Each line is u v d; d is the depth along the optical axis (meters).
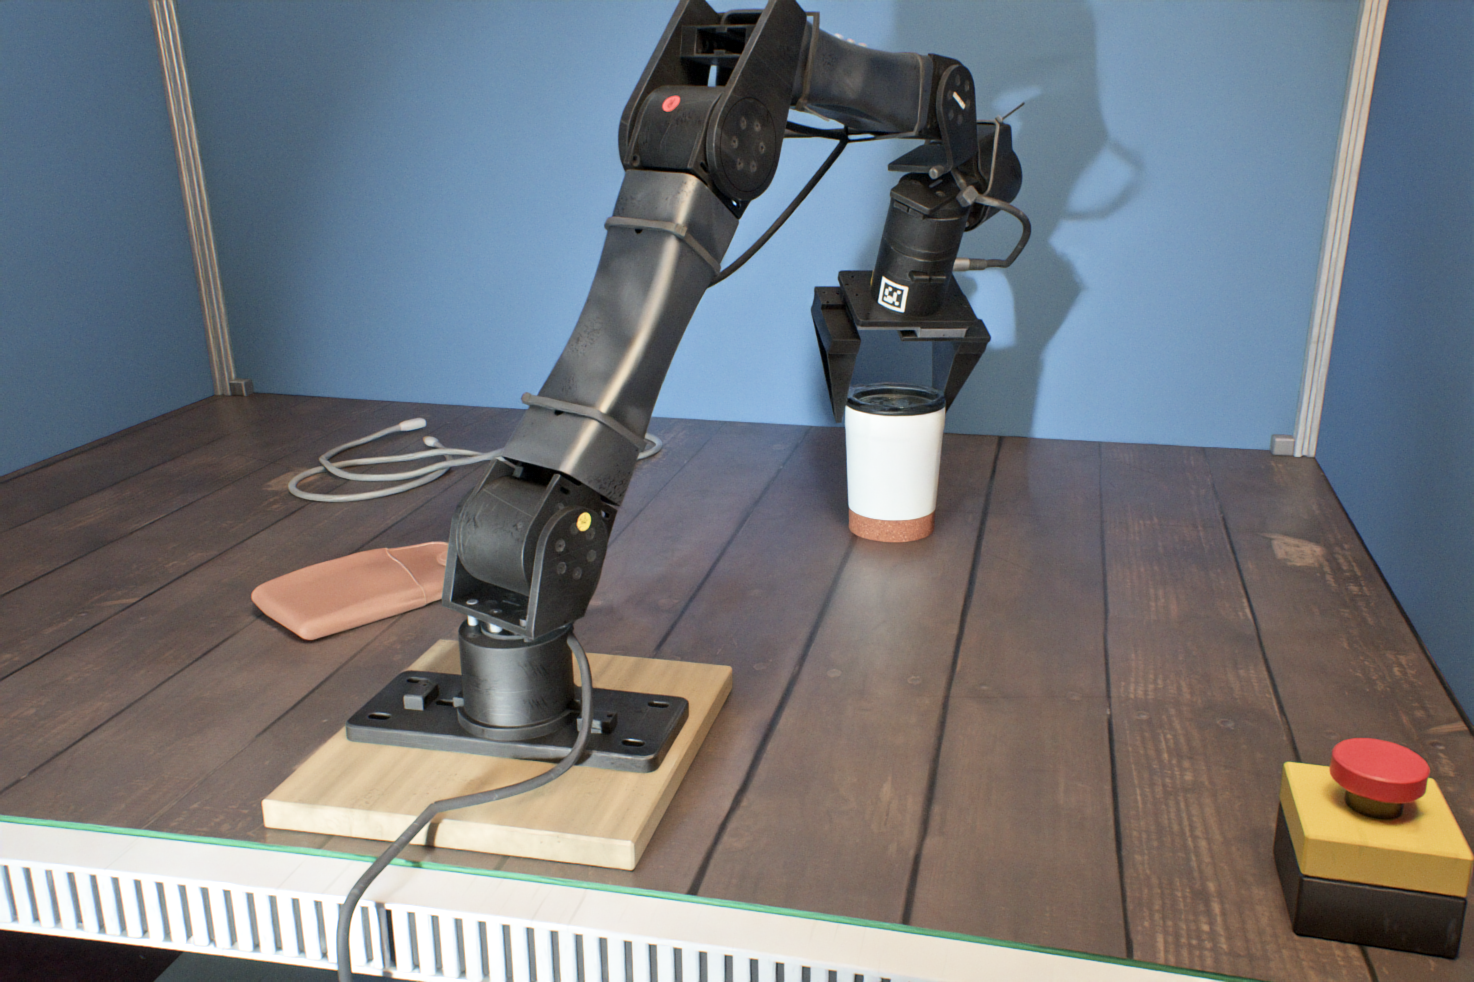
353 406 1.556
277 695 0.862
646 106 0.795
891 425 1.082
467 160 1.461
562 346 1.508
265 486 1.272
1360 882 0.616
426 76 1.441
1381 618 0.973
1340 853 0.612
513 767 0.739
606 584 1.035
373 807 0.703
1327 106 1.261
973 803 0.734
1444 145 0.982
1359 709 0.841
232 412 1.530
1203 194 1.308
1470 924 0.641
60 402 1.369
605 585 1.034
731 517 1.183
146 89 1.465
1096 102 1.302
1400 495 1.018
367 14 1.433
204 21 1.476
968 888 0.661
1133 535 1.137
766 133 0.797
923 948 0.623
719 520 1.176
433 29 1.422
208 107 1.508
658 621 0.968
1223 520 1.172
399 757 0.751
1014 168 1.069
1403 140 1.103
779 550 1.105
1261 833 0.710
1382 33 1.217
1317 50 1.249
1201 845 0.698
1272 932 0.632
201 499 1.236
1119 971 0.609
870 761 0.777
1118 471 1.309
